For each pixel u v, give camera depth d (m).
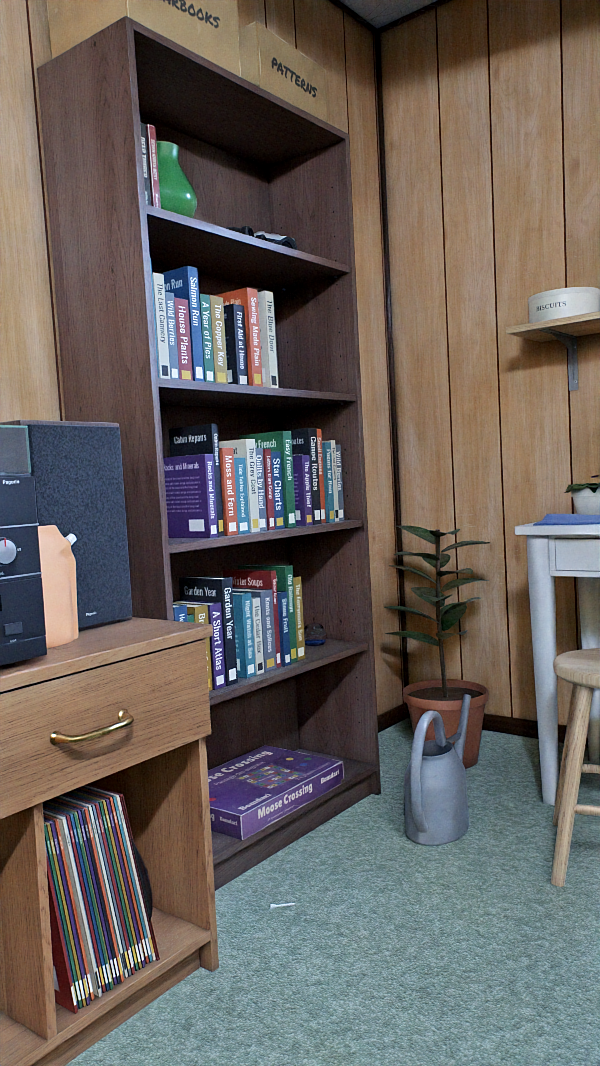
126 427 1.706
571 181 2.497
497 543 2.737
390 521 2.929
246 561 2.276
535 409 2.620
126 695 1.337
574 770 1.766
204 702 1.478
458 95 2.697
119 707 1.326
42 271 1.803
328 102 2.642
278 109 1.991
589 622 2.426
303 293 2.311
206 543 1.775
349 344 2.229
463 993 1.421
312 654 2.160
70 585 1.398
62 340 1.812
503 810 2.154
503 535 2.722
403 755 2.607
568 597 2.605
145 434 1.672
